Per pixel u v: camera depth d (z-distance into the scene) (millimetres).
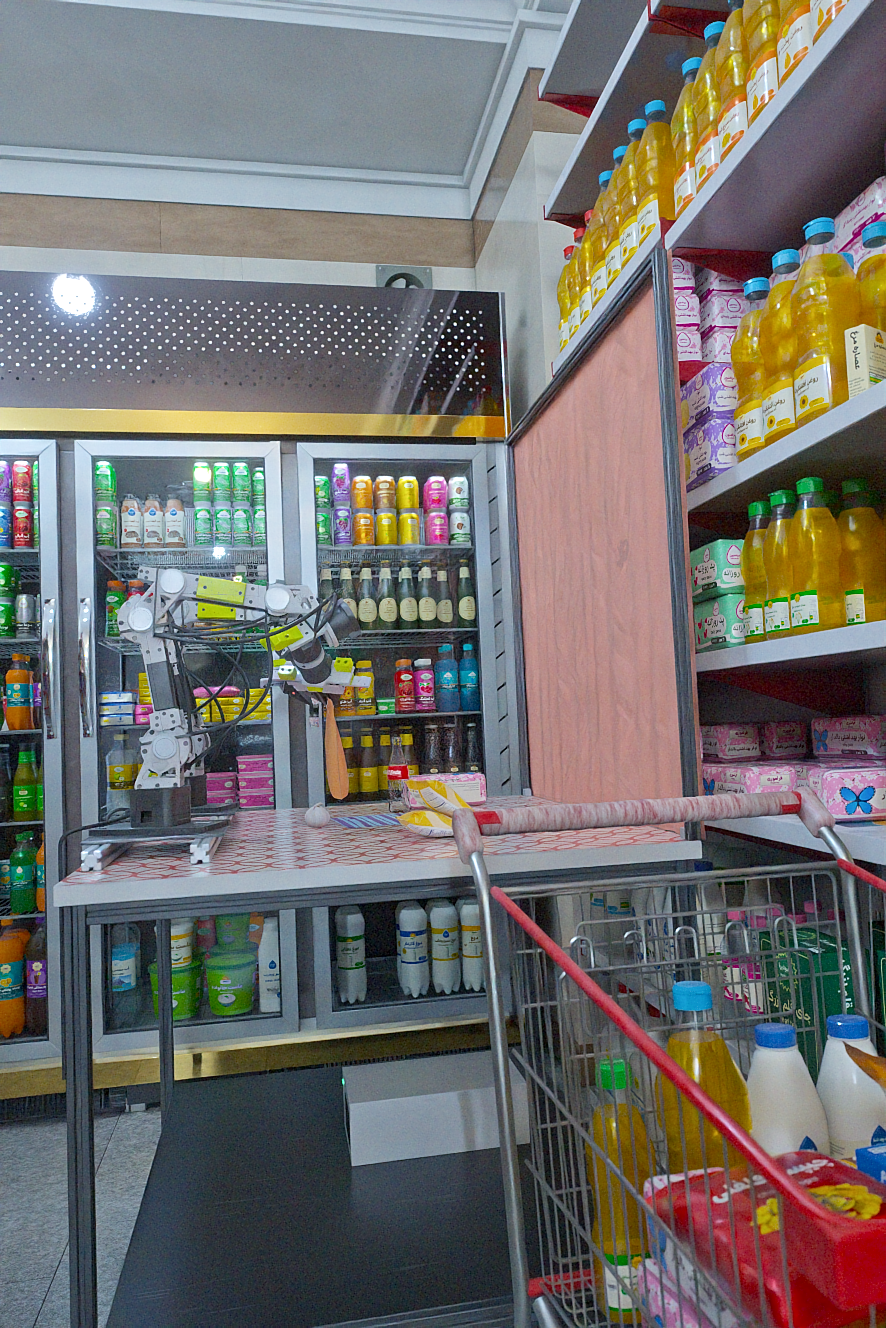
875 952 1589
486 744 2919
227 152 3580
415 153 3638
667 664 1631
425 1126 1875
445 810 1675
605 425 1883
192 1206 1717
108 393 2787
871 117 1424
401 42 3041
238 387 2860
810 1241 535
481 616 2944
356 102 3325
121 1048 2665
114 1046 2662
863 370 1270
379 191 3764
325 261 3716
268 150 3579
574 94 2592
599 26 2340
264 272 3668
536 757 2455
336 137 3518
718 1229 679
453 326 2999
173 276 3602
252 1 2904
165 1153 1938
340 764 1838
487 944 1083
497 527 3047
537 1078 991
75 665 2759
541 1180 1000
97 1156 2451
